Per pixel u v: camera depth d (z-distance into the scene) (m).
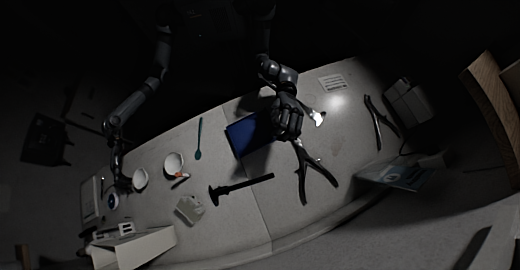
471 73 0.060
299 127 0.300
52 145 0.542
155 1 1.020
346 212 0.310
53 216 0.465
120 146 0.423
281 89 0.359
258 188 0.418
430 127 0.368
